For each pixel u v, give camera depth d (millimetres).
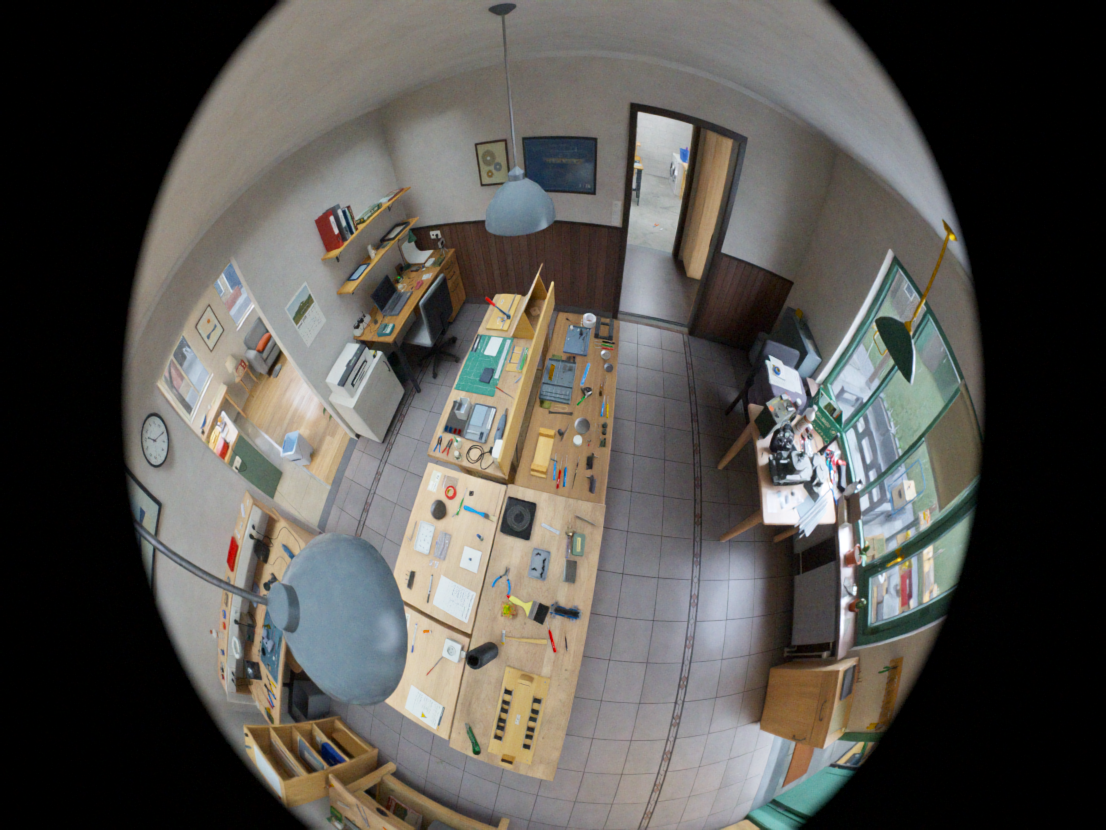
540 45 1073
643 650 1561
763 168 1491
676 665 1457
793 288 2125
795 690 798
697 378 2784
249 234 863
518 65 1428
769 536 1850
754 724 973
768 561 1737
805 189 1386
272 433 2621
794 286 2102
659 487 2218
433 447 1539
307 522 1865
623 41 868
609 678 1474
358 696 230
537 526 1302
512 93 1635
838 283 1359
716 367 2855
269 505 1333
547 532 1286
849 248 1128
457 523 1361
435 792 835
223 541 761
